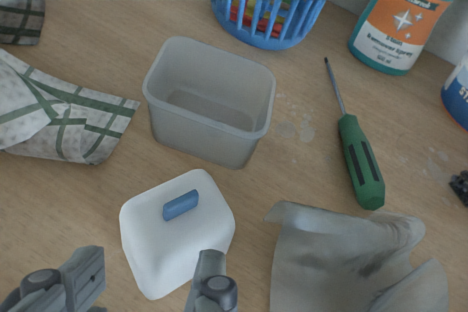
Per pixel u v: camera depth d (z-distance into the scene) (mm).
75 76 320
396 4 385
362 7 504
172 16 407
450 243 308
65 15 366
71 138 236
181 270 202
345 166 333
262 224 276
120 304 220
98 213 250
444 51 491
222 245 217
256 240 267
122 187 267
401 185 335
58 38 343
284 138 335
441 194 341
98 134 286
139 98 322
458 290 282
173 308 225
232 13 427
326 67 413
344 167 332
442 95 430
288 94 374
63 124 243
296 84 387
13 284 212
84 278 143
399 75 442
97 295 156
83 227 242
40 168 260
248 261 256
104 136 286
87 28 362
